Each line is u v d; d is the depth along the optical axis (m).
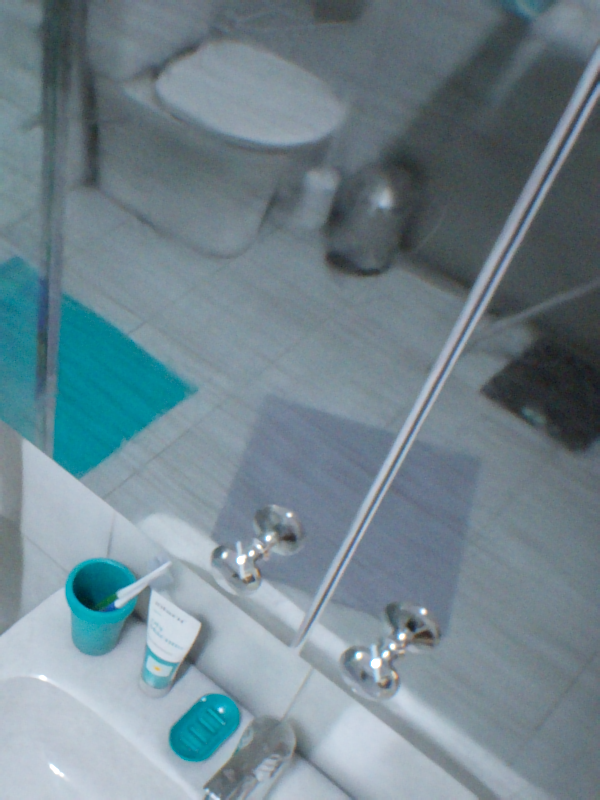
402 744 0.838
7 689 1.040
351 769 0.927
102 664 1.033
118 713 1.000
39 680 1.029
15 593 1.315
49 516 1.095
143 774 1.003
